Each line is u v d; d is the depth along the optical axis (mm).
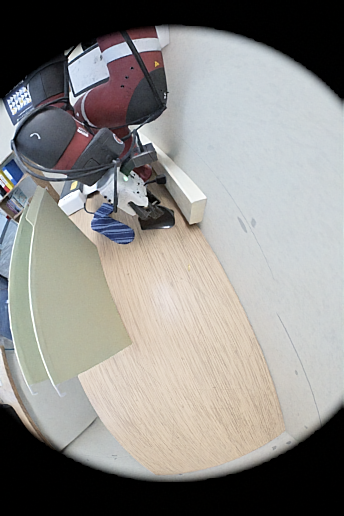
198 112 153
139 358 245
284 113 51
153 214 323
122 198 227
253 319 255
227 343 253
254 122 88
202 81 92
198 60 56
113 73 75
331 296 74
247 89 59
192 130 200
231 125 120
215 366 230
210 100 114
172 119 236
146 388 209
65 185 452
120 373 225
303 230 101
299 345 121
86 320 157
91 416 353
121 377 220
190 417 164
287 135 66
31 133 61
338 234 60
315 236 87
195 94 125
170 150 344
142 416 166
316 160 54
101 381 210
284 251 137
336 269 67
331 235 68
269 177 117
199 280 323
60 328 100
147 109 165
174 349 254
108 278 332
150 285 322
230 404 173
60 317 110
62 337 95
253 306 245
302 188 83
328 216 66
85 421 280
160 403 189
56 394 294
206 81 88
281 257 145
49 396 243
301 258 113
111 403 180
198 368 231
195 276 328
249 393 181
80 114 159
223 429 129
